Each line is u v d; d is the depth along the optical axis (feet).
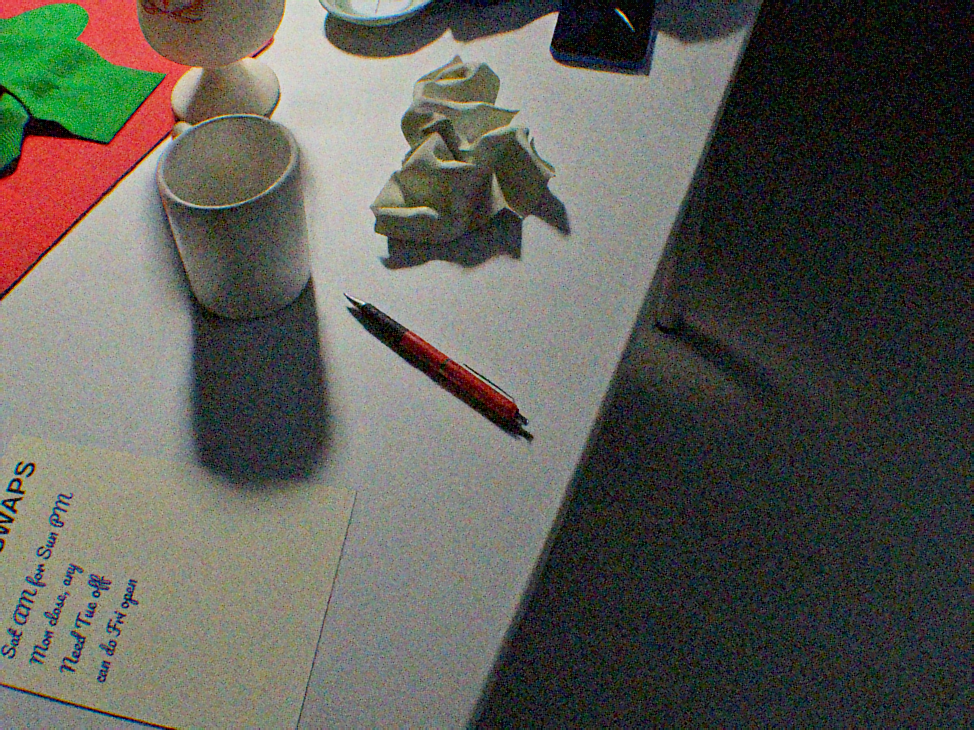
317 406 2.088
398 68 2.697
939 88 6.478
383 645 1.799
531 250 2.320
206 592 1.850
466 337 2.184
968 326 5.308
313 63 2.717
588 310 2.222
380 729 1.710
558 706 4.189
